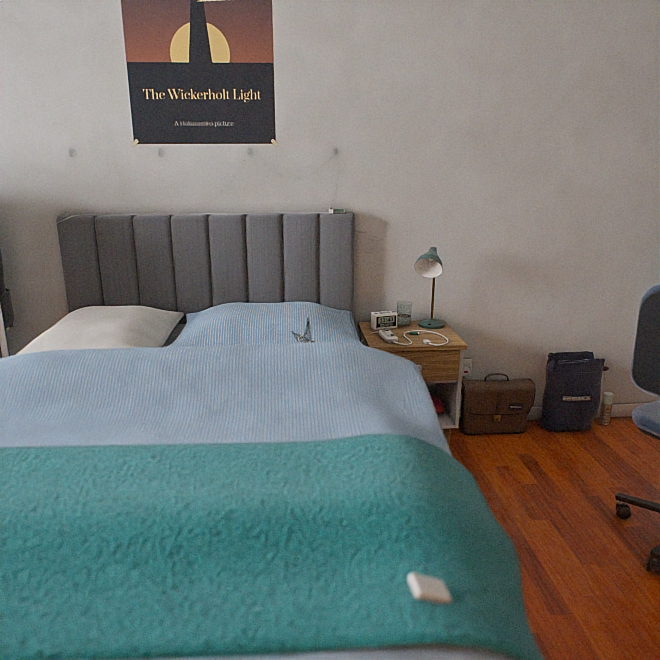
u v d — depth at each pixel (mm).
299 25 2365
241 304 2366
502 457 2605
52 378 1565
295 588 954
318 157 2524
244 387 1572
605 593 1800
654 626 1673
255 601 927
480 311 2785
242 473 1228
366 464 1239
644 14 2441
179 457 1295
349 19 2371
